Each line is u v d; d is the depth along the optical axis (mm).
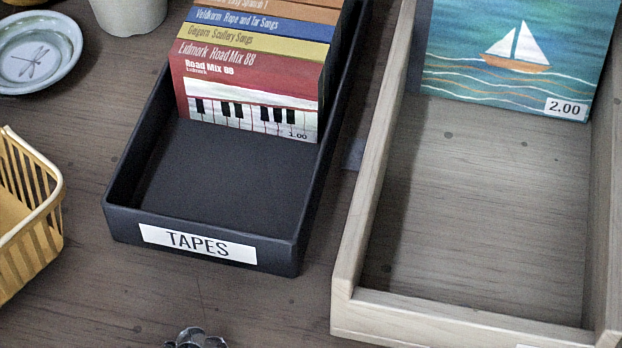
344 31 663
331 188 616
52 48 693
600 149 581
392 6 734
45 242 583
